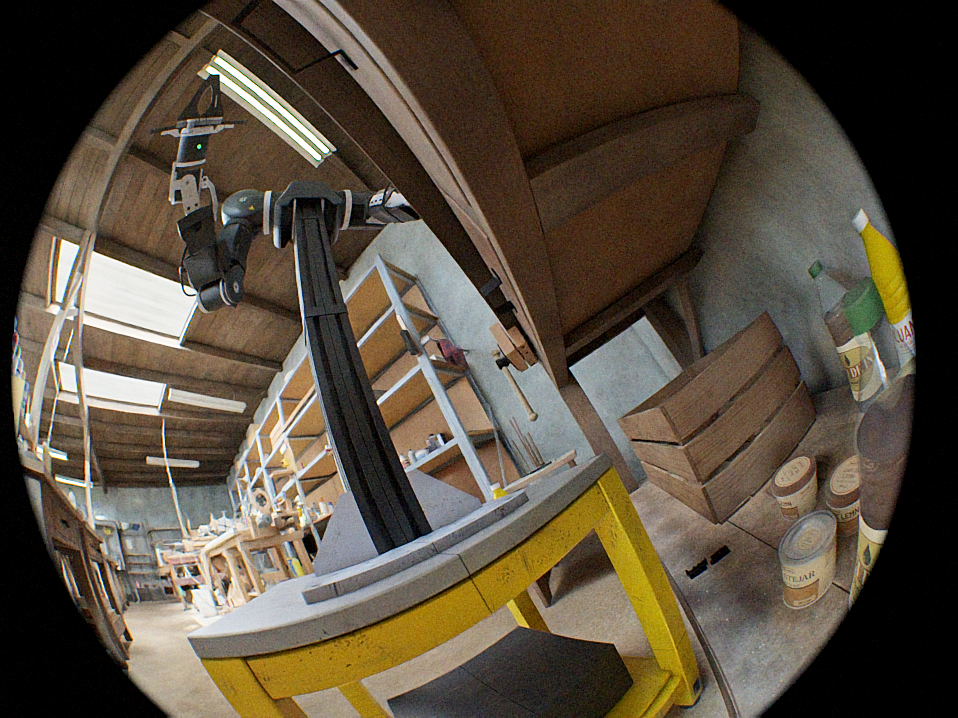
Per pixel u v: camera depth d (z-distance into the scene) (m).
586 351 1.011
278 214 0.413
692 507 0.395
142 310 1.413
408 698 0.183
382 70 0.083
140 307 1.372
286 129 1.014
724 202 0.344
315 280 0.364
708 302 0.622
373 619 0.104
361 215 0.556
